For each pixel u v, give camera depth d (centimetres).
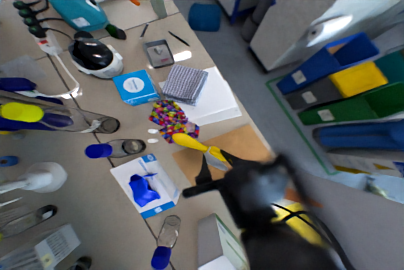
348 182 130.1
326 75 94.5
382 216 58.5
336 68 81.9
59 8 36.4
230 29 140.4
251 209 8.7
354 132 98.7
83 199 41.8
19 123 31.8
